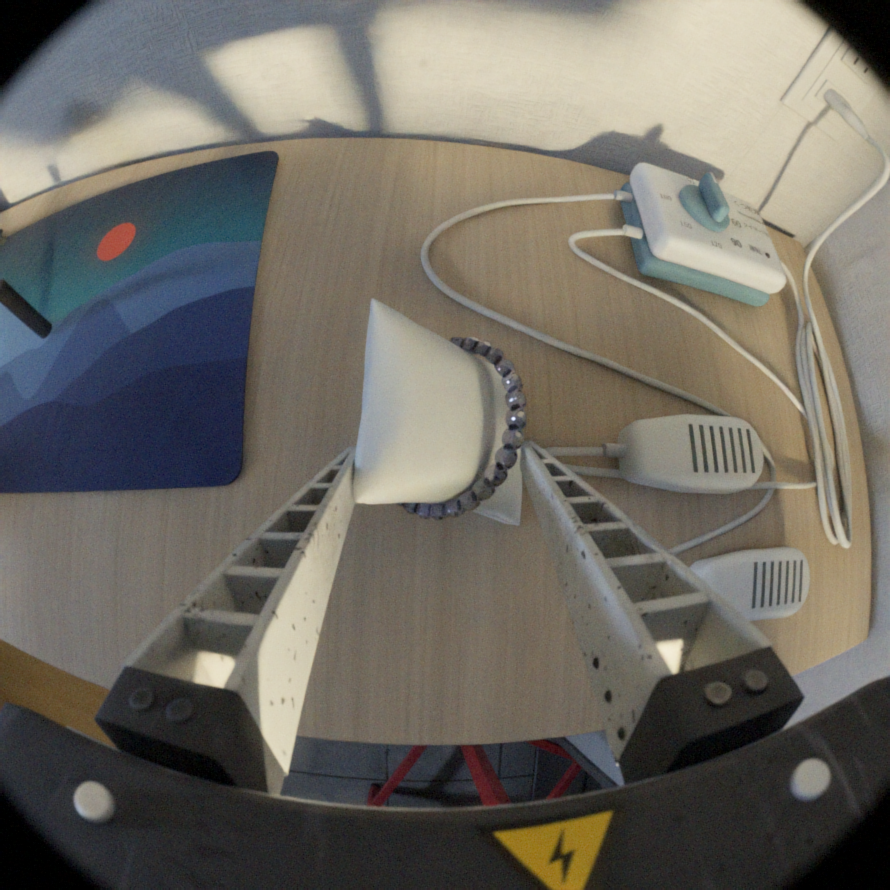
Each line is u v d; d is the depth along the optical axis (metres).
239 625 0.066
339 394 0.206
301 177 0.242
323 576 0.103
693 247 0.209
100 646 0.159
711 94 0.192
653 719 0.050
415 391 0.147
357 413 0.205
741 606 0.176
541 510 0.131
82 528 0.173
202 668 0.069
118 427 0.187
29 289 0.201
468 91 0.229
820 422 0.223
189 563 0.178
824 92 0.137
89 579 0.167
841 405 0.246
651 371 0.228
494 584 0.191
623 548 0.098
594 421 0.216
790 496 0.219
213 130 0.242
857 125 0.126
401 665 0.177
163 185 0.231
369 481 0.138
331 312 0.217
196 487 0.187
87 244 0.214
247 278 0.216
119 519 0.178
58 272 0.207
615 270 0.240
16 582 0.157
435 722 0.171
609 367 0.223
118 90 0.174
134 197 0.227
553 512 0.116
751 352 0.243
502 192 0.252
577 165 0.270
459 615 0.186
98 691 0.880
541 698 0.178
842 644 0.196
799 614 0.199
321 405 0.204
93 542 0.173
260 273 0.220
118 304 0.205
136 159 0.247
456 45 0.193
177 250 0.217
